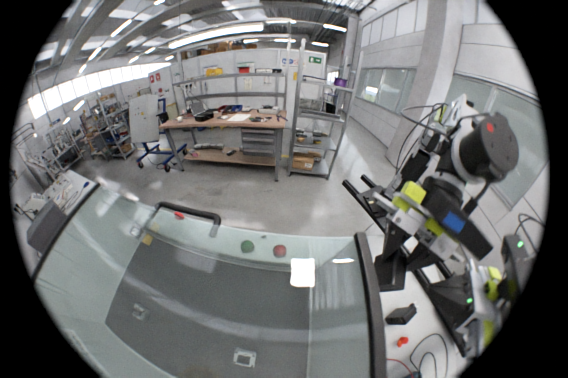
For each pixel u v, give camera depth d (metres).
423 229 0.121
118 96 4.993
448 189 0.097
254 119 1.366
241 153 2.145
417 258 0.117
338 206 1.651
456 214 0.060
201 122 1.400
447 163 0.106
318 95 2.943
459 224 0.058
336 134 3.655
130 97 6.070
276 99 3.115
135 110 1.392
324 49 8.782
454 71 0.860
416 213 0.125
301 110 1.674
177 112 3.254
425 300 0.202
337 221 1.474
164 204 0.224
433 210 0.081
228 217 1.446
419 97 1.615
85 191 0.426
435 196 0.085
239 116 1.558
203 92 3.026
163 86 2.799
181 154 2.435
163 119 1.617
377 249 0.401
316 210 1.596
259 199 1.687
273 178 2.013
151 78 2.557
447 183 0.100
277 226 1.407
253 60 2.503
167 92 2.940
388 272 0.131
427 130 0.245
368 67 3.910
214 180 1.901
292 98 3.074
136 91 6.432
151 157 2.324
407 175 0.367
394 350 0.114
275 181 1.964
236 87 2.947
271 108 1.679
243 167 2.182
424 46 1.060
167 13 2.105
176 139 3.020
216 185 1.824
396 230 0.141
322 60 2.380
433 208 0.082
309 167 1.990
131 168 1.980
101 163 2.050
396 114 2.891
